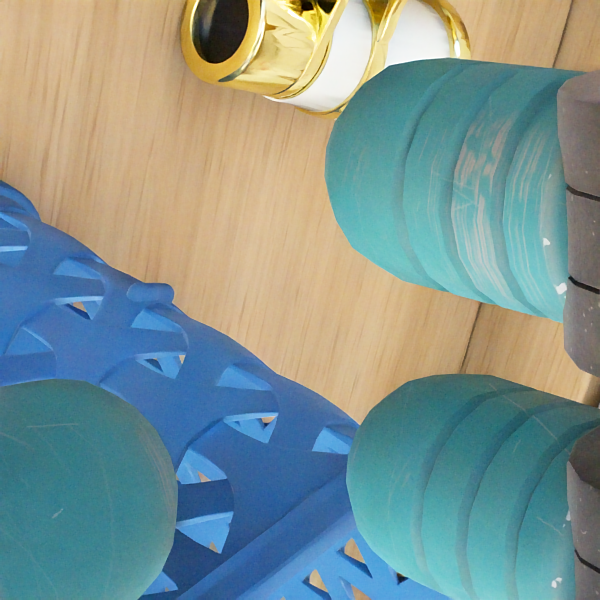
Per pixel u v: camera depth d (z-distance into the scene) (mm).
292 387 248
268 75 306
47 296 265
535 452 163
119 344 254
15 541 162
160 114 326
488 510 164
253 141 350
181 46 314
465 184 153
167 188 339
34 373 253
